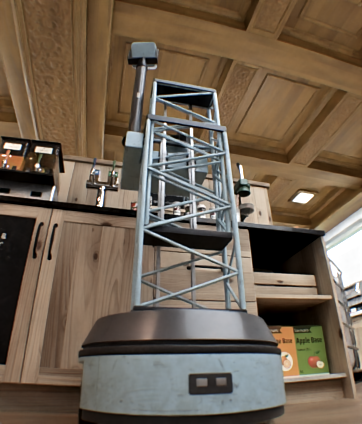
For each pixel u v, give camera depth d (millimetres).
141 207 967
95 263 1346
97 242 1397
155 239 1004
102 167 2329
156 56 1508
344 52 2768
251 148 4026
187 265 1447
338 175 4291
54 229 1332
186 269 1435
